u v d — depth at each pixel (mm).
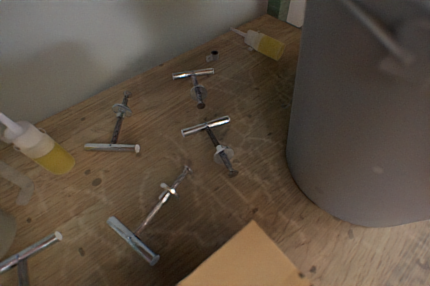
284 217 295
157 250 274
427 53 91
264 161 345
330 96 166
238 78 459
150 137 374
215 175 332
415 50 94
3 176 335
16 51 349
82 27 387
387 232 283
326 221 292
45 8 341
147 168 340
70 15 366
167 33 501
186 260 267
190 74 451
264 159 347
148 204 308
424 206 185
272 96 428
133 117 400
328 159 212
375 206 218
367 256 268
